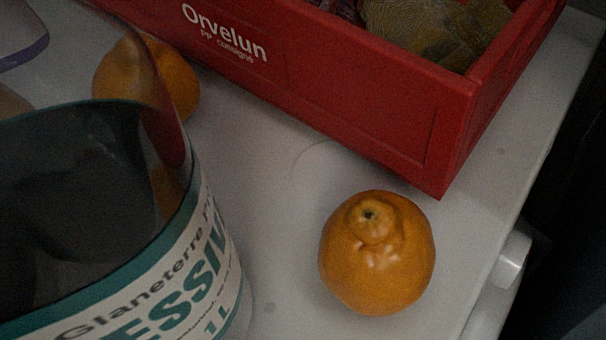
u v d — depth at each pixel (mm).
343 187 323
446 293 279
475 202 327
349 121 319
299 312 261
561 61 456
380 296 228
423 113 269
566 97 419
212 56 362
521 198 335
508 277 354
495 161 356
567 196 1014
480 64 252
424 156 296
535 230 684
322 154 341
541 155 367
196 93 331
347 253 229
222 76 376
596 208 591
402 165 312
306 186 320
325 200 314
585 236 561
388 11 379
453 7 426
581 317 382
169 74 304
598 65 1277
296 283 272
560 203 1074
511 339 688
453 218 316
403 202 250
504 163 355
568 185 1120
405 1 375
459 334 266
